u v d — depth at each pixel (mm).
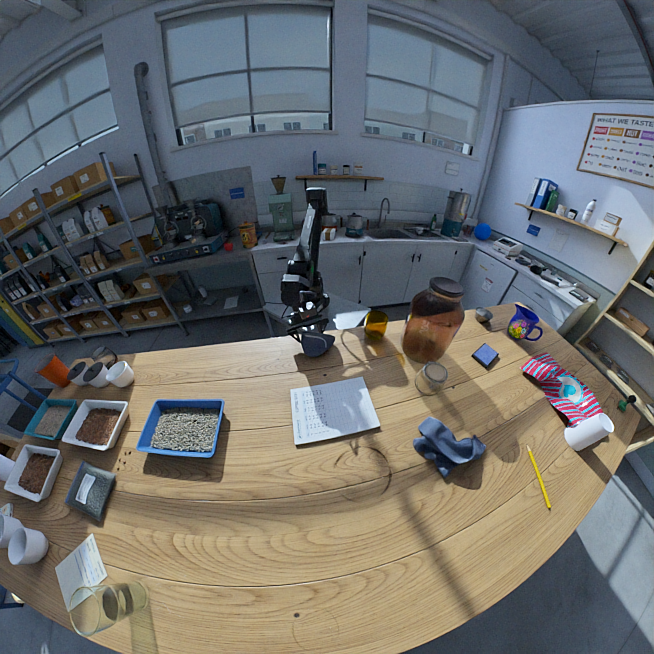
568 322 1065
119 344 1693
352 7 643
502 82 1057
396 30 823
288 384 505
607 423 224
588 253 1000
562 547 390
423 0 554
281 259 1579
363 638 100
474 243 1825
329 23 761
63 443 247
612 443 246
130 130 903
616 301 760
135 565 129
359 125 1393
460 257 1938
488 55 904
